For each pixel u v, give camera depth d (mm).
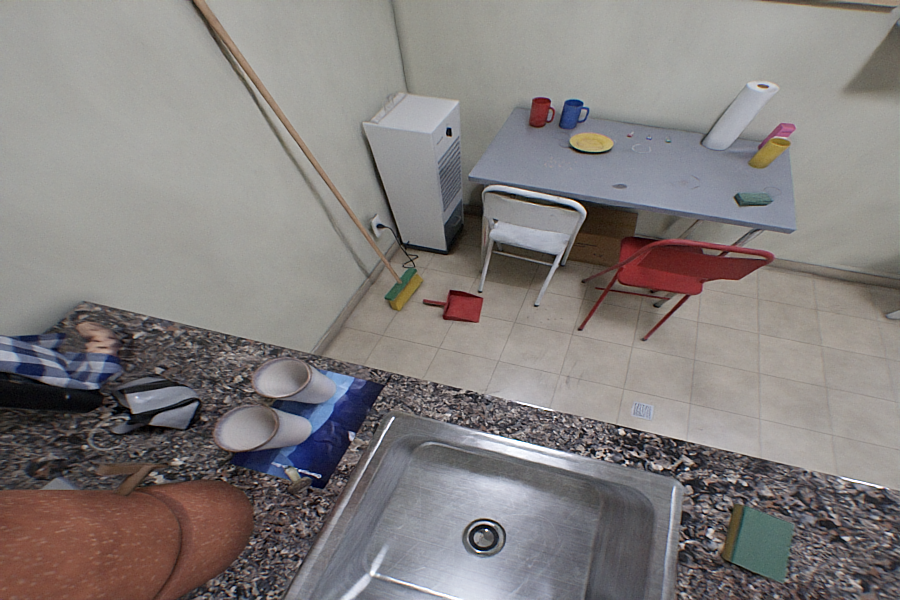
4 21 465
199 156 763
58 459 510
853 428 1440
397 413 549
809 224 1581
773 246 1760
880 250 1625
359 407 556
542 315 1710
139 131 647
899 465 1366
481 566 586
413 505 632
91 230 636
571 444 532
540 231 1393
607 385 1523
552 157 1208
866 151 1229
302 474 503
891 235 1533
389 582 568
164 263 781
